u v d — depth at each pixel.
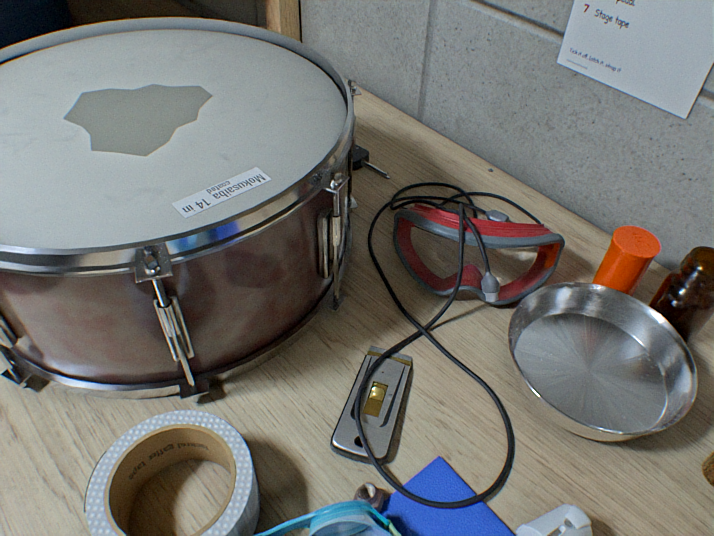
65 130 0.441
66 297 0.364
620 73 0.521
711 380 0.479
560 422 0.422
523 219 0.623
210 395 0.450
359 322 0.510
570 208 0.640
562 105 0.587
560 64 0.567
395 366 0.471
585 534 0.353
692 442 0.436
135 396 0.442
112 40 0.561
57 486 0.392
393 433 0.424
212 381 0.453
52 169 0.404
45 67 0.515
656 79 0.499
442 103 0.719
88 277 0.351
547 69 0.581
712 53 0.454
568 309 0.510
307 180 0.390
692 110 0.489
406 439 0.429
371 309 0.521
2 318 0.400
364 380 0.454
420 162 0.694
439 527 0.380
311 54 0.542
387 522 0.355
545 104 0.602
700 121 0.488
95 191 0.388
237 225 0.361
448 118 0.724
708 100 0.475
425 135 0.739
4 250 0.329
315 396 0.453
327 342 0.492
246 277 0.404
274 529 0.349
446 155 0.707
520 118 0.636
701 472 0.419
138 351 0.411
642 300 0.543
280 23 0.846
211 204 0.382
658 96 0.504
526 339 0.488
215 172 0.409
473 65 0.653
